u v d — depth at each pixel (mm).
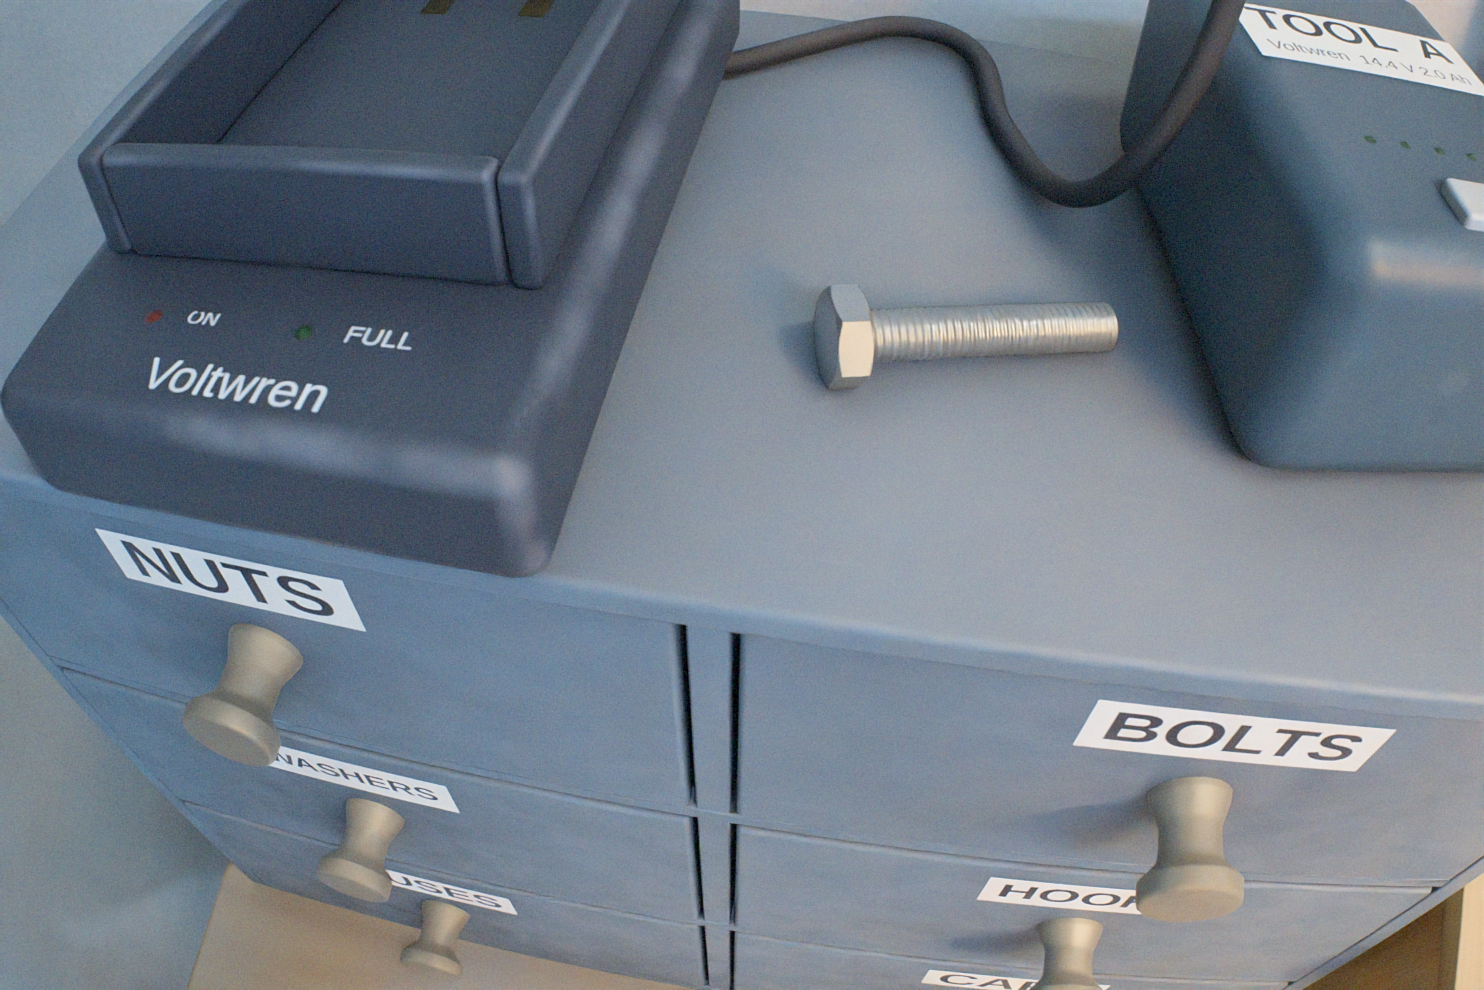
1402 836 223
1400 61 196
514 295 177
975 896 277
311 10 229
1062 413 209
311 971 403
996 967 331
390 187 164
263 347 169
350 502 165
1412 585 186
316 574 201
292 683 243
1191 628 180
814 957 343
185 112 190
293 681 242
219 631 230
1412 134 178
